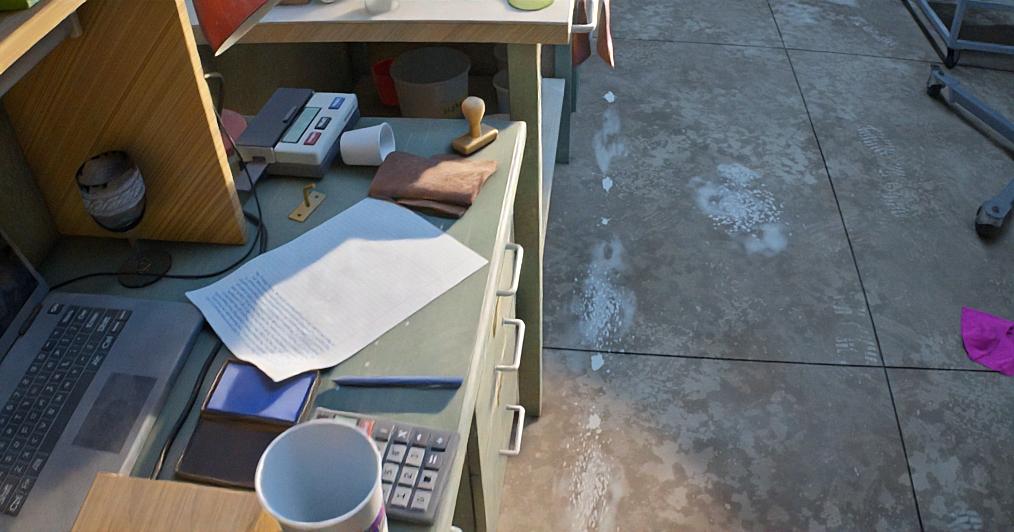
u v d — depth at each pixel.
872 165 2.335
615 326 1.887
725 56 2.888
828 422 1.635
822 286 1.949
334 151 1.110
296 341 0.861
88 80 0.851
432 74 1.911
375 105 2.142
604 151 2.438
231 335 0.866
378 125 1.086
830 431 1.617
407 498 0.690
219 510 0.584
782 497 1.507
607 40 1.403
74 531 0.568
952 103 2.611
